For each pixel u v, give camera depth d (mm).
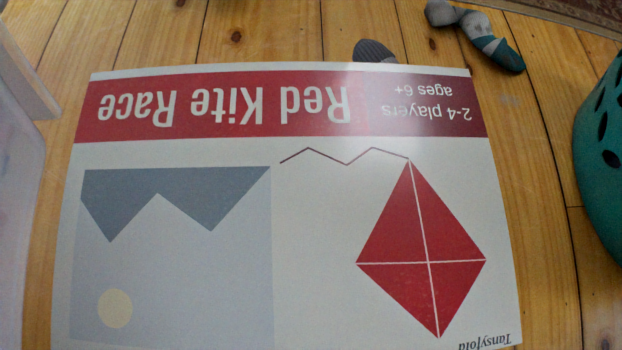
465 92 355
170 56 542
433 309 274
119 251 277
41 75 522
